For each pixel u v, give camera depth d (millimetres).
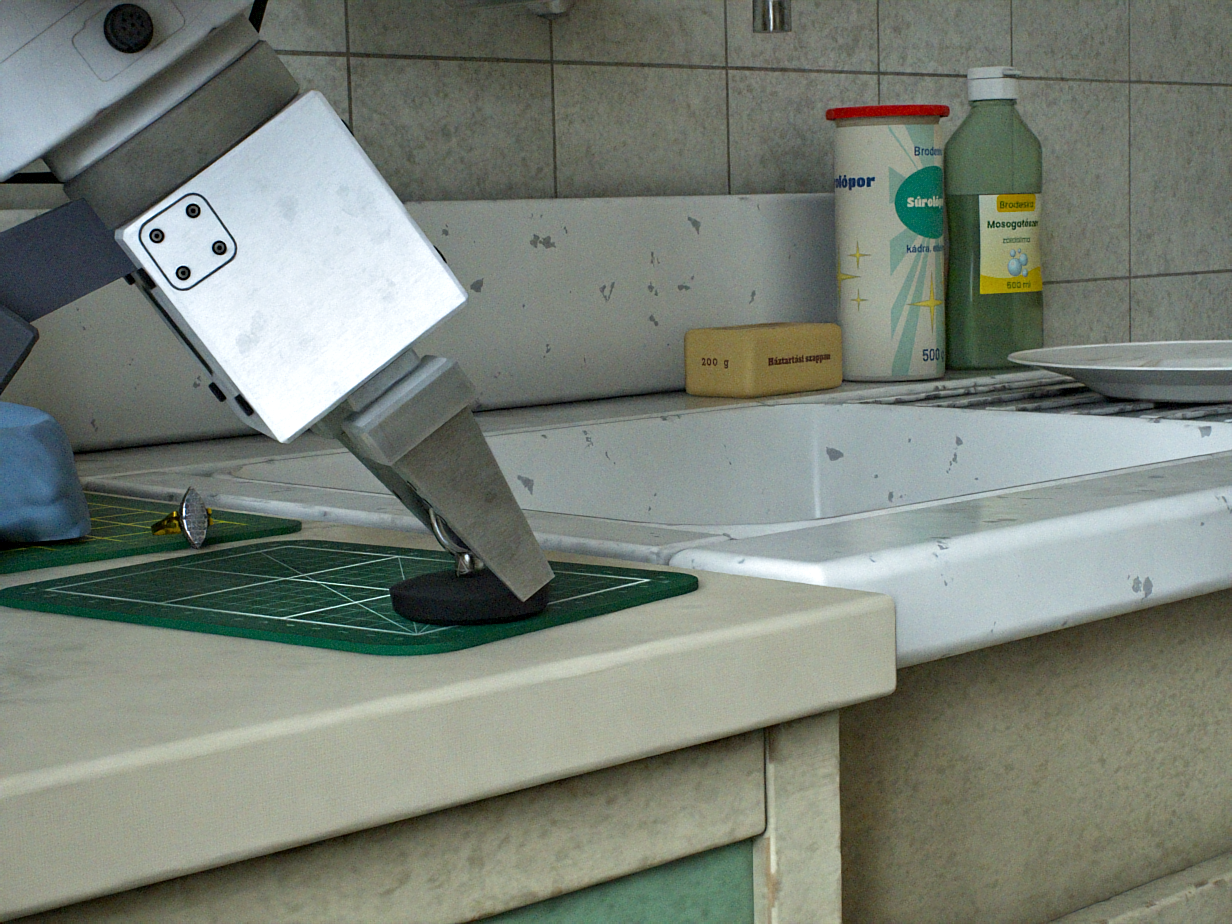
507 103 1334
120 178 560
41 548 776
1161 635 915
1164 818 924
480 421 1246
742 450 1291
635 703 585
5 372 548
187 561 737
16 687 555
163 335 1154
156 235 554
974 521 800
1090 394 1336
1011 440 1224
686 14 1431
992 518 806
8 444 751
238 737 502
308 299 567
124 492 991
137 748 487
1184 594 854
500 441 1169
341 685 547
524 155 1346
